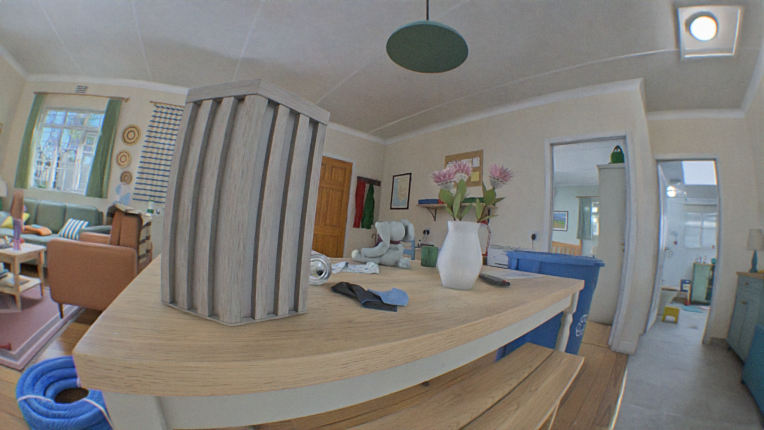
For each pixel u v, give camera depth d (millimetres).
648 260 1505
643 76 1393
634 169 1649
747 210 785
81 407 421
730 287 930
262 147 332
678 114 1516
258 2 1547
